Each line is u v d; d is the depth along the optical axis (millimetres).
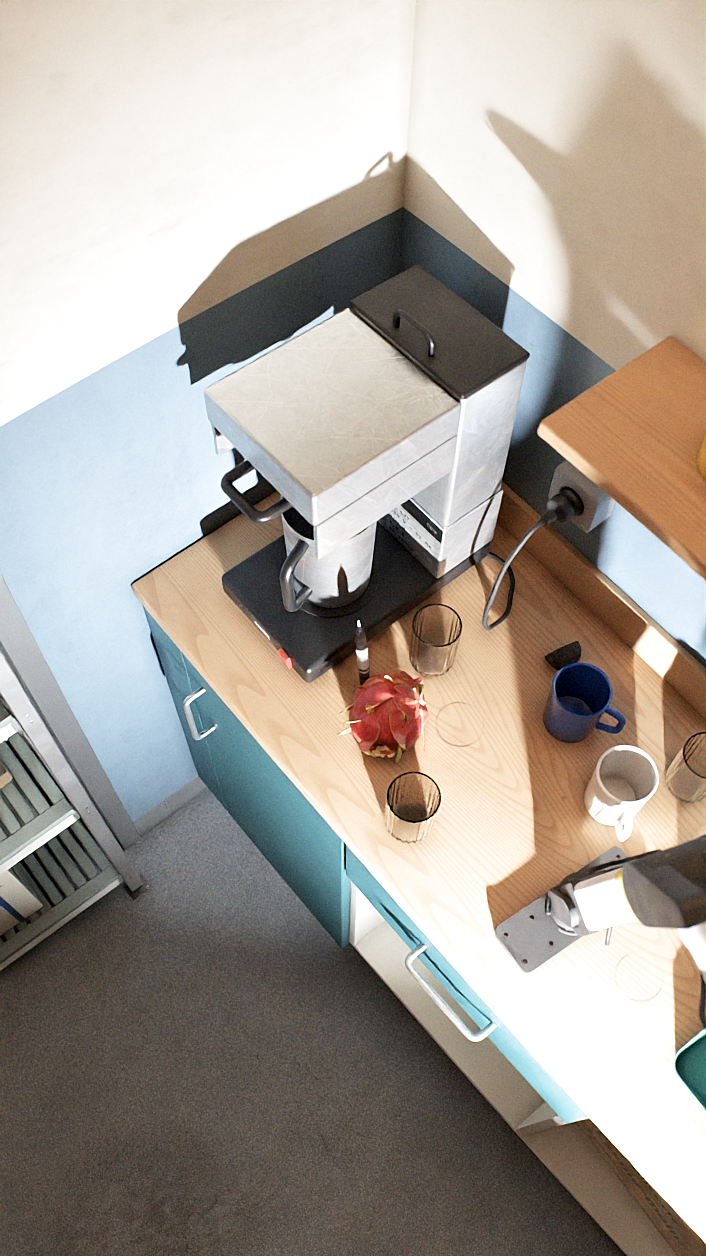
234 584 1456
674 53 851
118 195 1000
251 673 1443
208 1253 1811
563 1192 1880
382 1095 1970
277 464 1100
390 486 1170
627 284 1078
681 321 1047
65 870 2181
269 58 995
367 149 1190
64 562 1371
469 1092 1975
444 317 1197
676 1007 1227
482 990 1237
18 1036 2003
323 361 1171
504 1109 1853
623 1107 1167
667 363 1049
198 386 1303
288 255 1237
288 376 1159
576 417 1008
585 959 1256
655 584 1359
